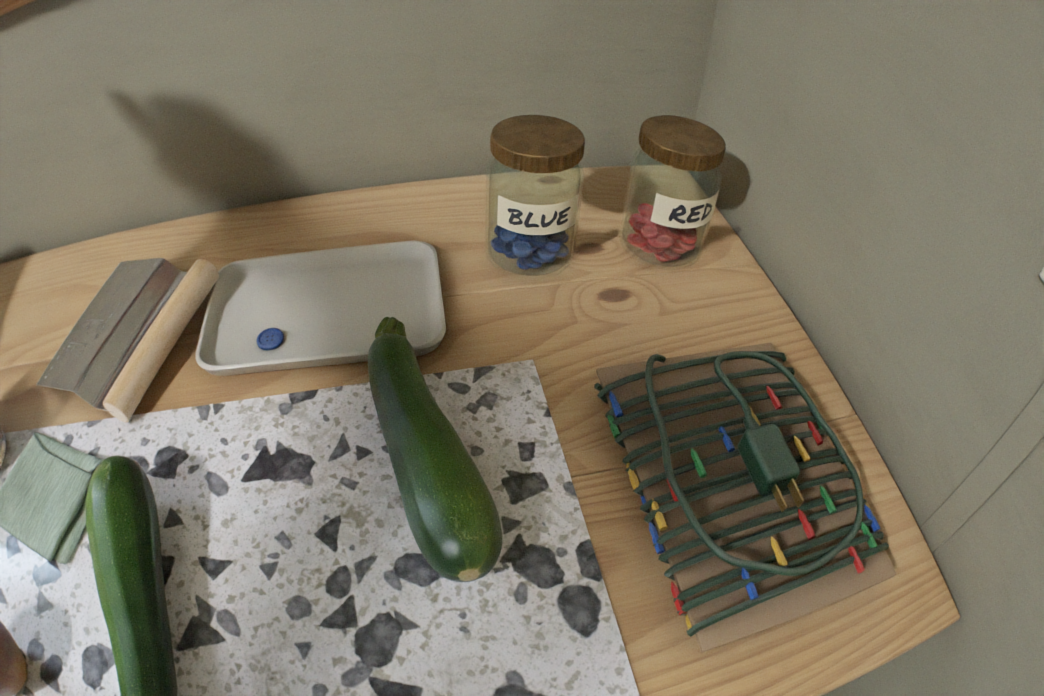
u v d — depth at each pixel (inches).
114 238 22.48
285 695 11.76
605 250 22.56
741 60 21.46
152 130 20.51
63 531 13.17
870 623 13.24
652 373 16.93
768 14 18.92
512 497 15.63
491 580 14.09
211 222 23.12
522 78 23.22
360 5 19.49
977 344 12.90
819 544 13.52
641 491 15.11
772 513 14.08
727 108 23.33
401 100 22.79
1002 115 10.53
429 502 13.31
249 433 16.43
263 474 15.59
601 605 13.75
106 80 18.27
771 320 20.57
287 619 13.01
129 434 16.04
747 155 22.68
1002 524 12.14
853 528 13.36
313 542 14.42
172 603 12.85
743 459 14.72
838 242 18.28
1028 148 10.00
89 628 11.96
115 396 15.64
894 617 13.29
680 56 23.66
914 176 14.24
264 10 18.58
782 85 19.36
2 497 13.61
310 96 21.65
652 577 14.30
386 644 12.85
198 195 23.29
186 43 18.48
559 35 22.11
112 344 17.34
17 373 17.28
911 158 14.18
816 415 15.73
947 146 12.70
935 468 14.85
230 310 19.50
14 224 20.86
